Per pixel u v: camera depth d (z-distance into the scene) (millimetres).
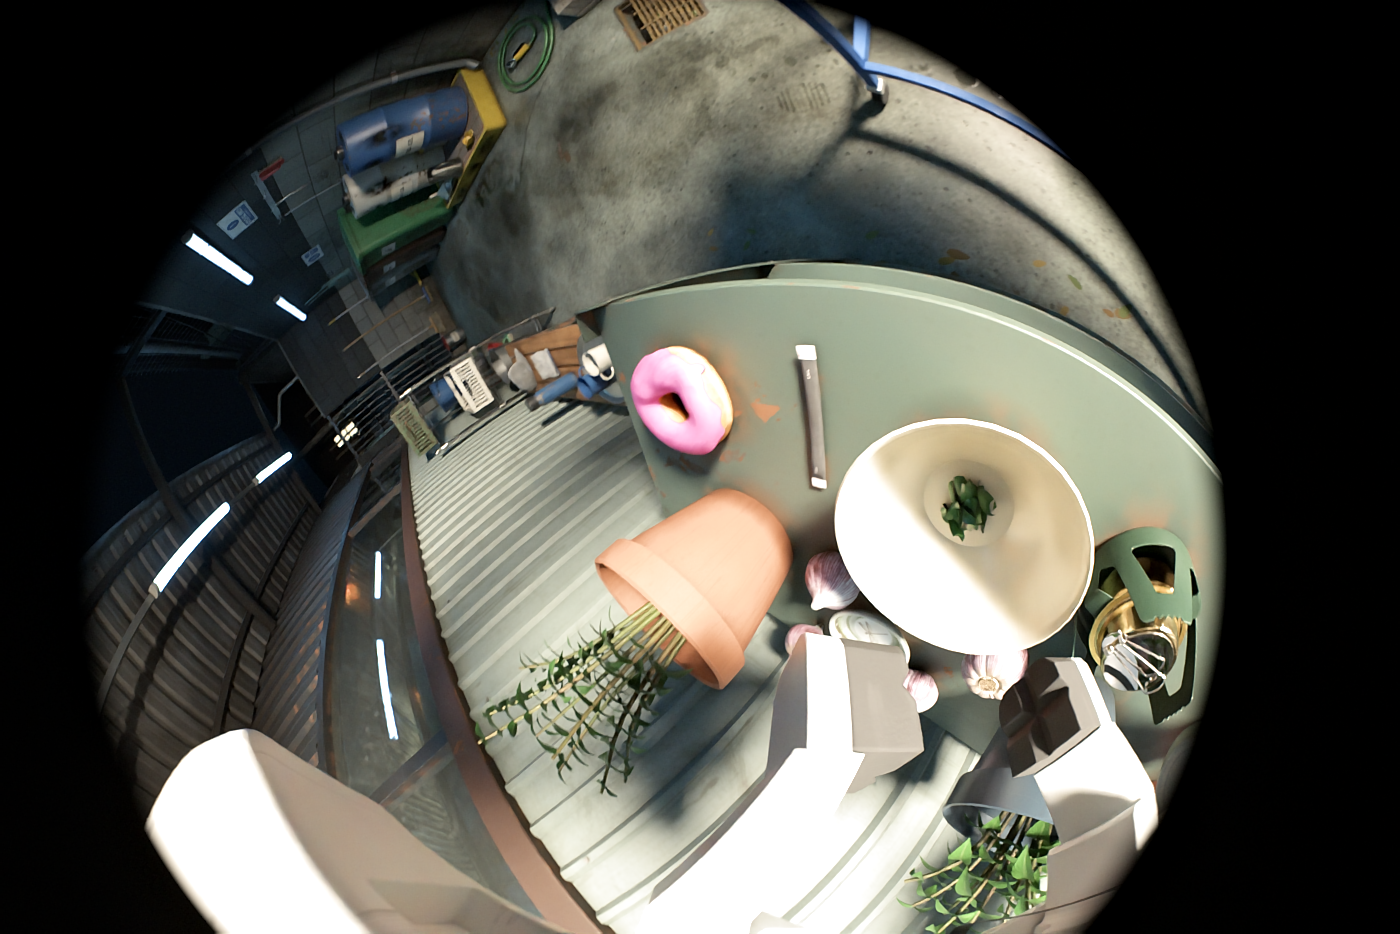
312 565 1683
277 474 2059
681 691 484
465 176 817
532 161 696
